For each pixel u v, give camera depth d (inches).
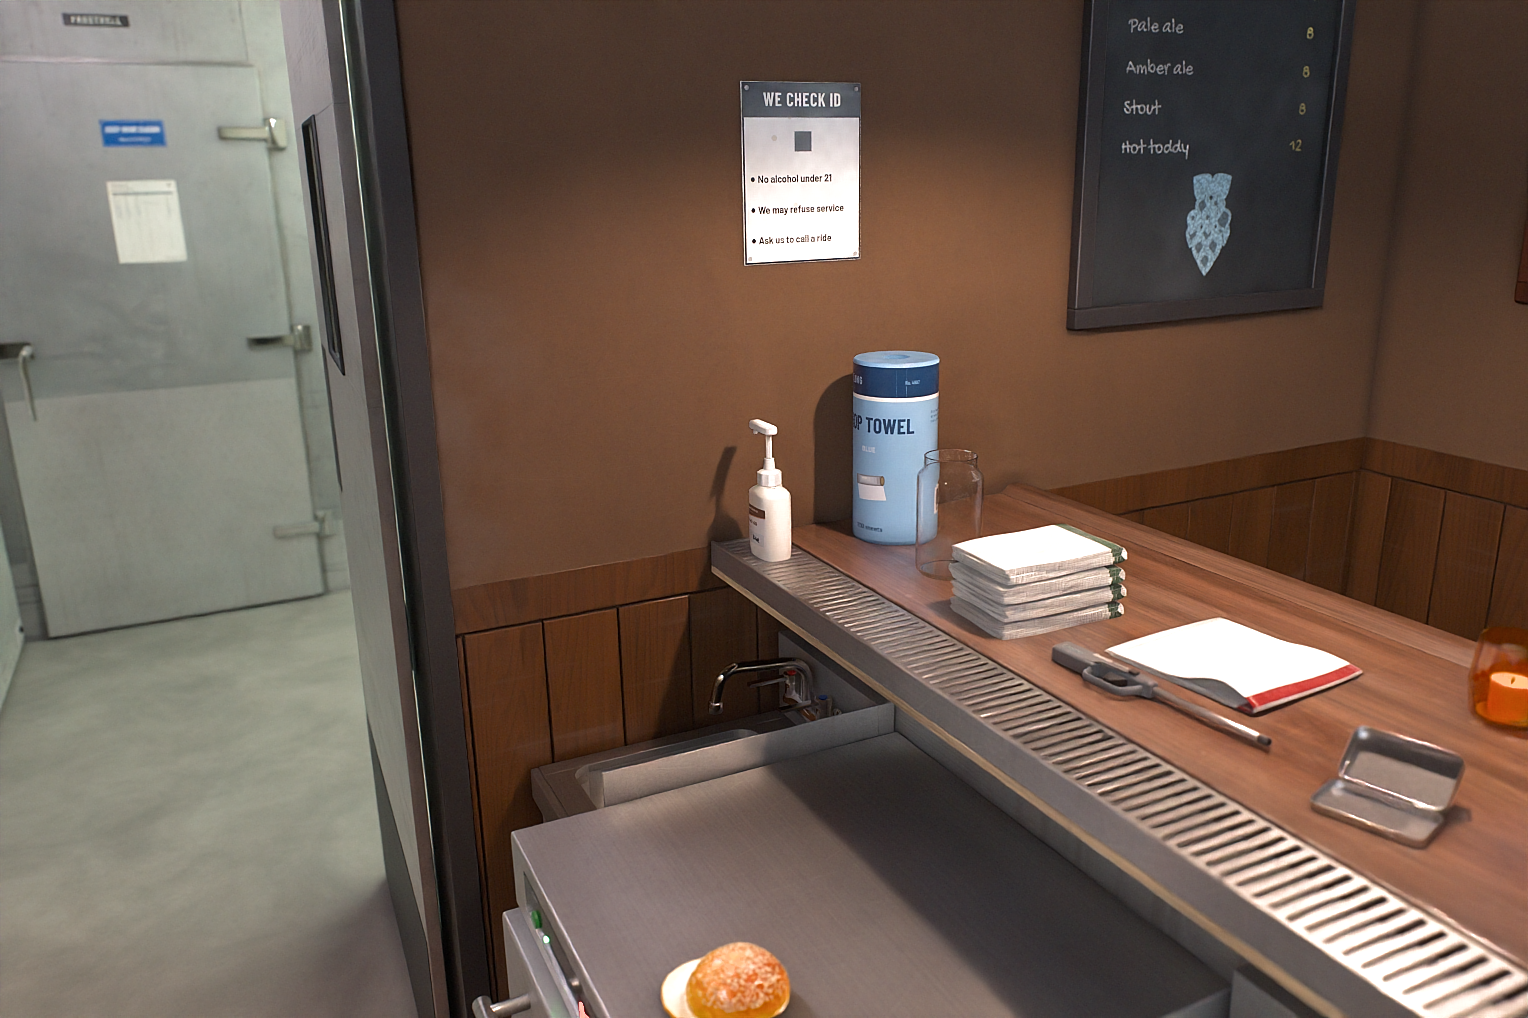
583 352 64.64
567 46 60.32
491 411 63.14
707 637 72.60
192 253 164.43
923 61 69.64
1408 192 89.77
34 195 154.60
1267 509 92.74
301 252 172.20
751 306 68.50
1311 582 97.34
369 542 73.75
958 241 73.79
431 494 62.30
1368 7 84.57
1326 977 33.00
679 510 69.62
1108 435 83.35
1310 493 94.58
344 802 122.93
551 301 63.15
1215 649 52.73
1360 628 55.56
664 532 69.53
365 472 69.39
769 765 60.52
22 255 155.61
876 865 51.62
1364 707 47.51
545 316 63.21
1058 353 79.54
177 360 166.84
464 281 60.86
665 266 65.55
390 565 65.26
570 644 68.56
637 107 62.69
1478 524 88.35
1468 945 33.28
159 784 127.40
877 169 70.01
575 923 48.03
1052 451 81.40
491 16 58.34
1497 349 85.24
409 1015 91.37
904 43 68.80
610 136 62.42
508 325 62.43
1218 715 45.86
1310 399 91.88
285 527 178.32
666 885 50.48
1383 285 92.46
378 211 58.85
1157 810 40.61
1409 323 91.17
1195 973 44.30
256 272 168.64
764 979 41.83
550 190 61.70
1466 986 31.63
